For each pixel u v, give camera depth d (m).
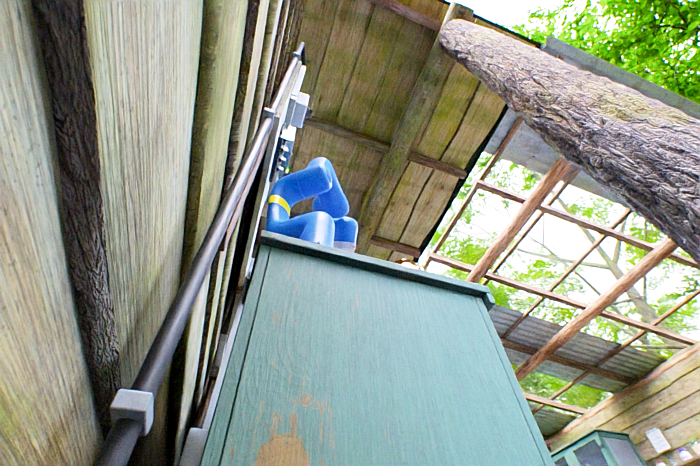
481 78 1.242
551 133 0.787
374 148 2.152
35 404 0.179
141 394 0.234
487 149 2.645
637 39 6.798
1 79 0.113
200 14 0.284
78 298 0.200
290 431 0.334
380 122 2.139
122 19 0.156
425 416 0.396
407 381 0.424
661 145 0.548
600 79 0.744
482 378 0.469
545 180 2.567
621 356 3.973
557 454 4.172
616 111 0.640
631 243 2.929
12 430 0.163
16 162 0.128
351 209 2.498
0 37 0.109
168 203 0.311
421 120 1.941
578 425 4.546
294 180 0.951
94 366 0.241
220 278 0.902
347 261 0.554
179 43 0.246
